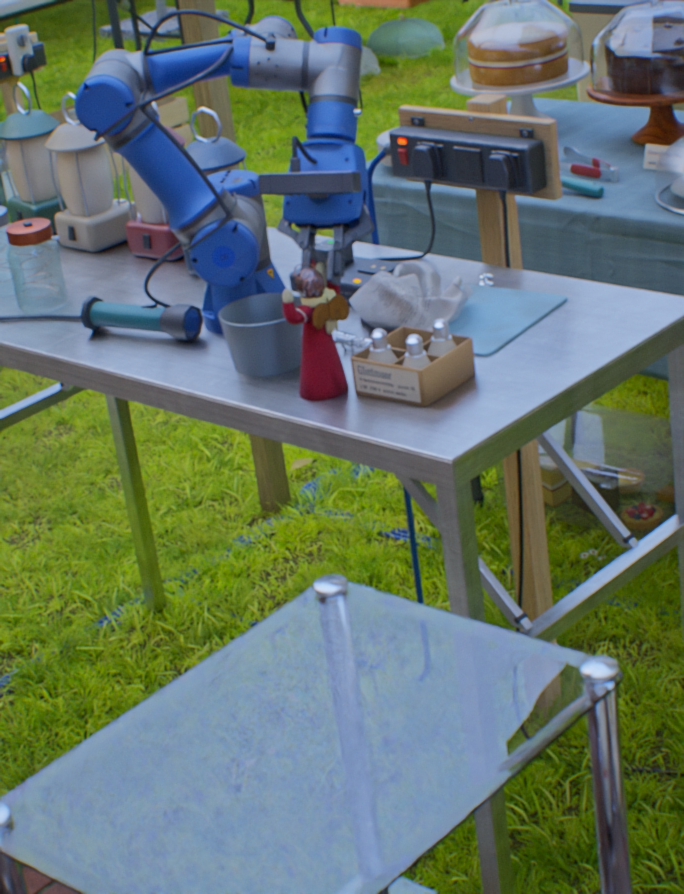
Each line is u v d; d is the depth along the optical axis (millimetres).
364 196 2308
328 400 2297
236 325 2368
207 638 3472
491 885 2373
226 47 2396
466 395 2257
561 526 3724
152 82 2405
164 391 2421
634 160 3426
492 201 2743
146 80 2405
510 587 3525
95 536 3907
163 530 3916
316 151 2287
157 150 2350
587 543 3595
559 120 3741
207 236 2369
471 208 3373
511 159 2594
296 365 2409
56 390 3287
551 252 3277
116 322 2590
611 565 2457
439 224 3440
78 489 4143
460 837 2842
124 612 3586
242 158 2727
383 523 3801
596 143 3559
